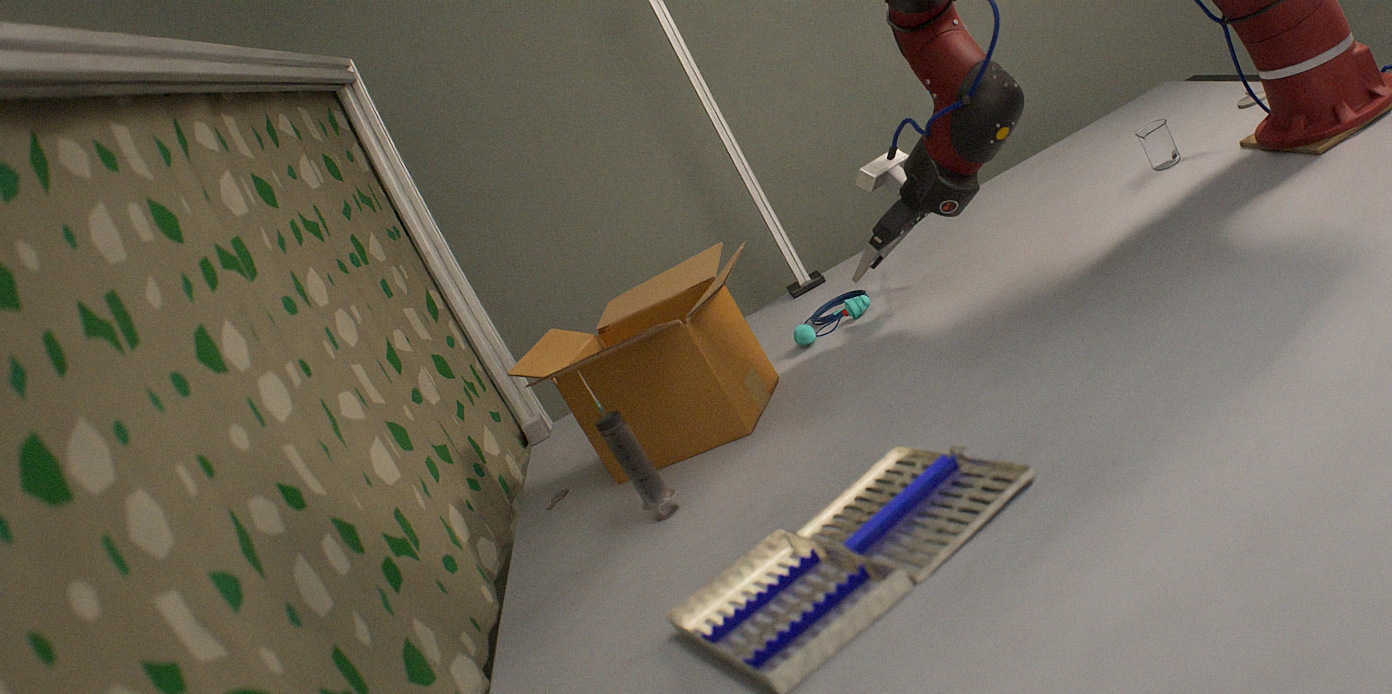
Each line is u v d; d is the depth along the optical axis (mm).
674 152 2147
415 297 1614
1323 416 810
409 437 1254
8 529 435
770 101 2184
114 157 775
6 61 559
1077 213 1594
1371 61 1371
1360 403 799
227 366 834
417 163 2019
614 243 2136
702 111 2153
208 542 657
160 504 623
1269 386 894
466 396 1576
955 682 721
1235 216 1287
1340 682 548
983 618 780
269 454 828
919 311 1519
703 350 1347
